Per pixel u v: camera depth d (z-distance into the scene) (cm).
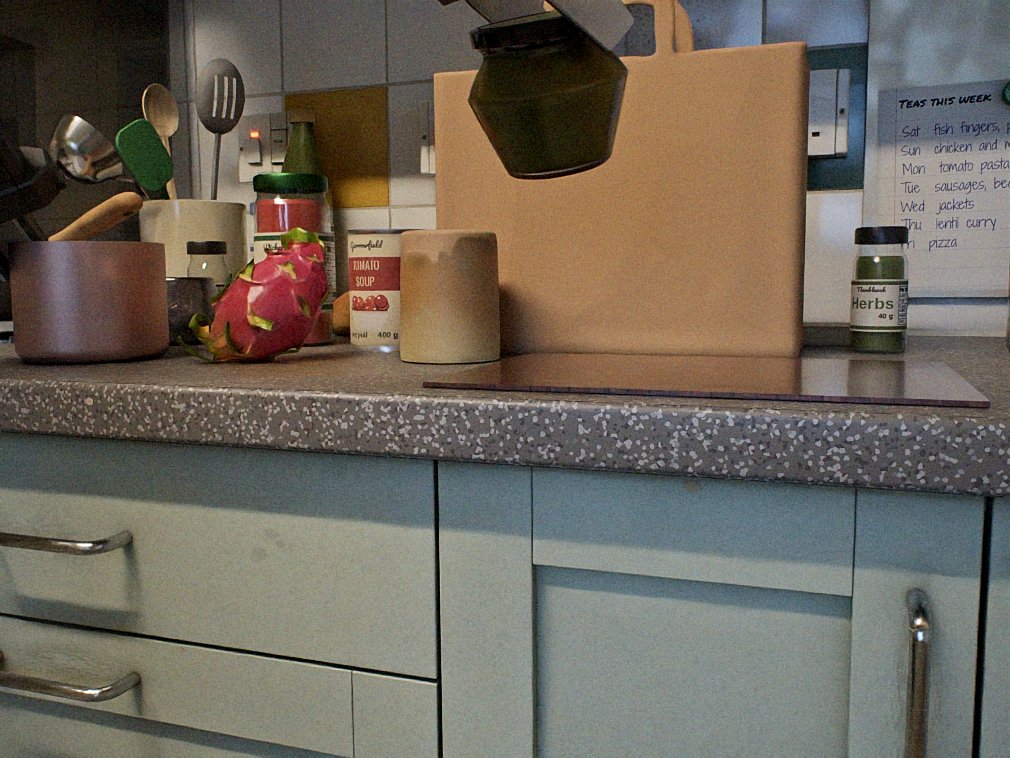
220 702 63.4
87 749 69.0
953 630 47.0
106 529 65.1
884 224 97.5
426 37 113.5
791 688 50.9
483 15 51.6
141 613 64.8
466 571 55.9
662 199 74.3
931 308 97.7
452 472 55.6
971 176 94.3
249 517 60.9
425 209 115.9
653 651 53.3
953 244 95.6
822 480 45.9
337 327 103.1
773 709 51.3
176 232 106.0
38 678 64.8
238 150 120.3
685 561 51.3
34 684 64.3
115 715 67.7
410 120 115.4
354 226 119.6
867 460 45.1
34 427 62.9
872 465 45.0
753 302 72.7
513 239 78.8
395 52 115.1
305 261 73.8
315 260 73.9
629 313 76.2
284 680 61.4
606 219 76.0
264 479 60.2
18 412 63.3
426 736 58.1
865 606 48.3
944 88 94.3
